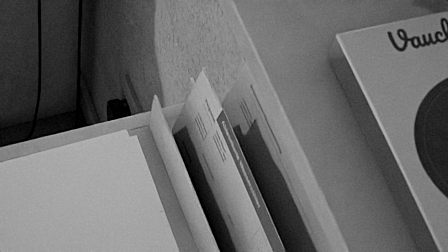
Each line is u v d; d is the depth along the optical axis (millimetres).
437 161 565
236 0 632
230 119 1120
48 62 1933
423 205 550
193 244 1075
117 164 1109
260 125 1071
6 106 1997
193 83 1088
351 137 593
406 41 604
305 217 1018
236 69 1250
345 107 602
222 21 1256
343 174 580
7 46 1854
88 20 1911
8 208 1068
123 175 1104
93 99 2025
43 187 1085
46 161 1101
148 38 1570
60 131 2061
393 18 640
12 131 2047
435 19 615
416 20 613
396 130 572
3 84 1938
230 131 1026
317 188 575
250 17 627
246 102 1089
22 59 1899
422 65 596
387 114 576
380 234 564
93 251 1056
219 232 1063
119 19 1703
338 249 567
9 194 1076
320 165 581
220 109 1040
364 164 585
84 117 2079
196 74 1396
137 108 1700
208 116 1061
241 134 1104
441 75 594
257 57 613
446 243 540
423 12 645
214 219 1069
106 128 1132
